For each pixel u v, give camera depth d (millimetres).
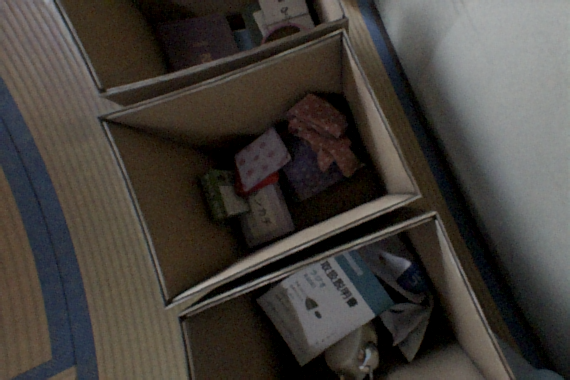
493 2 295
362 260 388
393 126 556
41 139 552
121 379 499
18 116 557
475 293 513
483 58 334
